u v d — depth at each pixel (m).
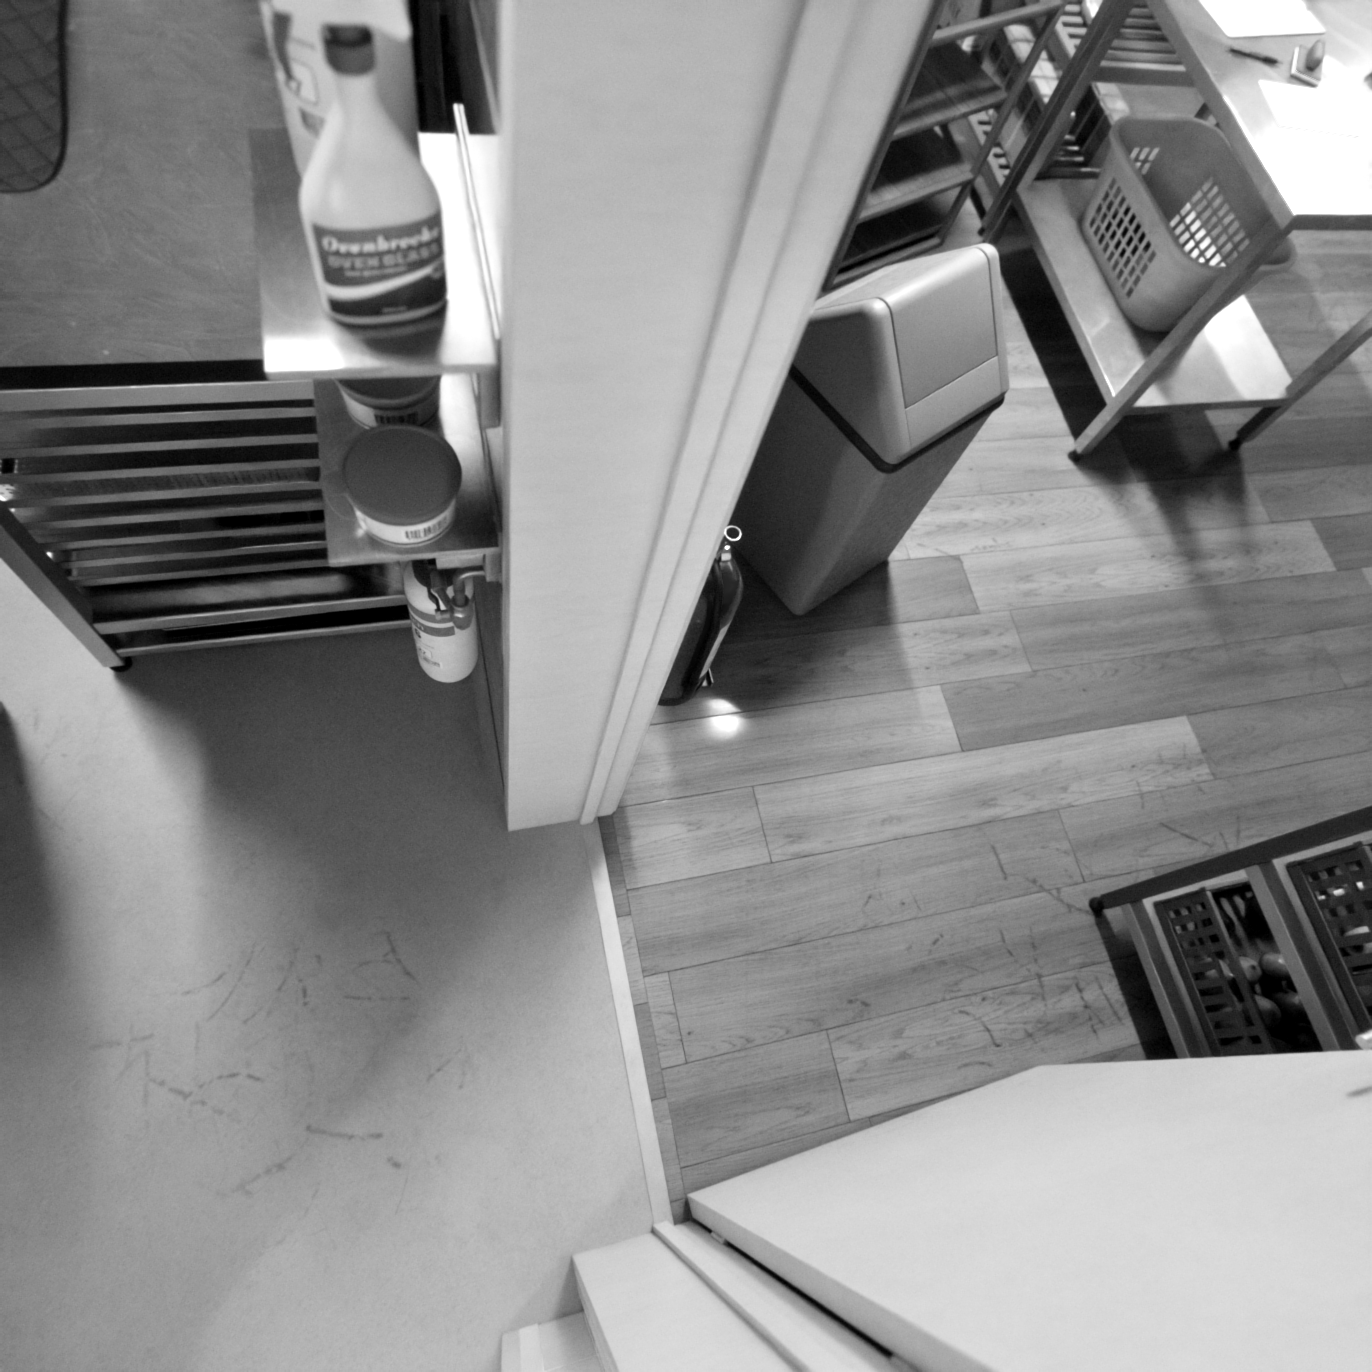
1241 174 2.554
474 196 0.841
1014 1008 2.005
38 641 1.910
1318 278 3.277
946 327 1.670
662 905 1.945
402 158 0.678
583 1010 1.832
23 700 1.858
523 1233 1.662
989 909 2.085
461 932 1.845
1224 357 2.634
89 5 0.786
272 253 0.802
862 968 1.975
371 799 1.914
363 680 2.012
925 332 1.642
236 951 1.753
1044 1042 1.988
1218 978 1.860
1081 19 2.599
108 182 0.928
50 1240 1.528
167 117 0.883
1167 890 1.888
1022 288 2.947
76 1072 1.627
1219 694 2.454
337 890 1.831
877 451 1.726
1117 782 2.284
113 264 1.011
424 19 1.179
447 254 0.840
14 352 1.088
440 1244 1.631
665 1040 1.839
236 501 1.614
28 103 0.803
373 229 0.705
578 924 1.896
